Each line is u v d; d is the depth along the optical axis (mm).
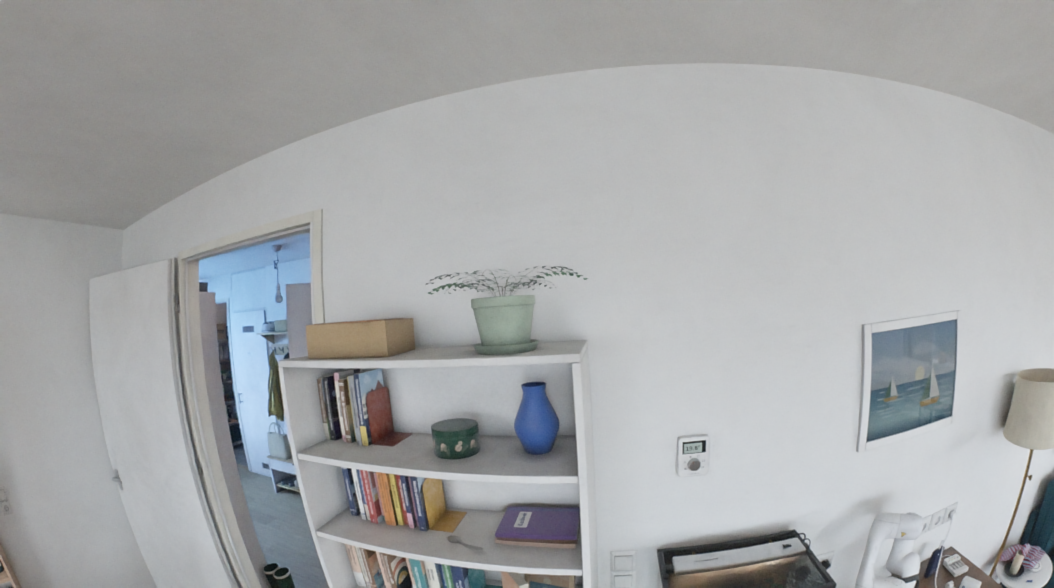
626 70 1016
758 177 949
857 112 878
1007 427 649
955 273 803
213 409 1674
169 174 1147
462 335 1094
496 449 934
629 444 1007
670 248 994
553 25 820
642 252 1008
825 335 909
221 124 952
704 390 973
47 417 851
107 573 896
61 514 738
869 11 569
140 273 1289
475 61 953
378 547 827
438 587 906
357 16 681
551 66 1010
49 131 456
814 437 907
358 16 682
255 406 3826
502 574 874
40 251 892
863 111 873
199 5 451
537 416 871
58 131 492
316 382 1003
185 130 897
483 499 1055
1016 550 475
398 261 1134
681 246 989
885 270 869
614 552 1001
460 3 708
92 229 1300
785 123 930
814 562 705
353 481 1002
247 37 622
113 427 1250
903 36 605
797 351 925
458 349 992
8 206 561
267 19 591
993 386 742
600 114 1030
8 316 641
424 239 1119
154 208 1430
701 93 977
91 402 1221
